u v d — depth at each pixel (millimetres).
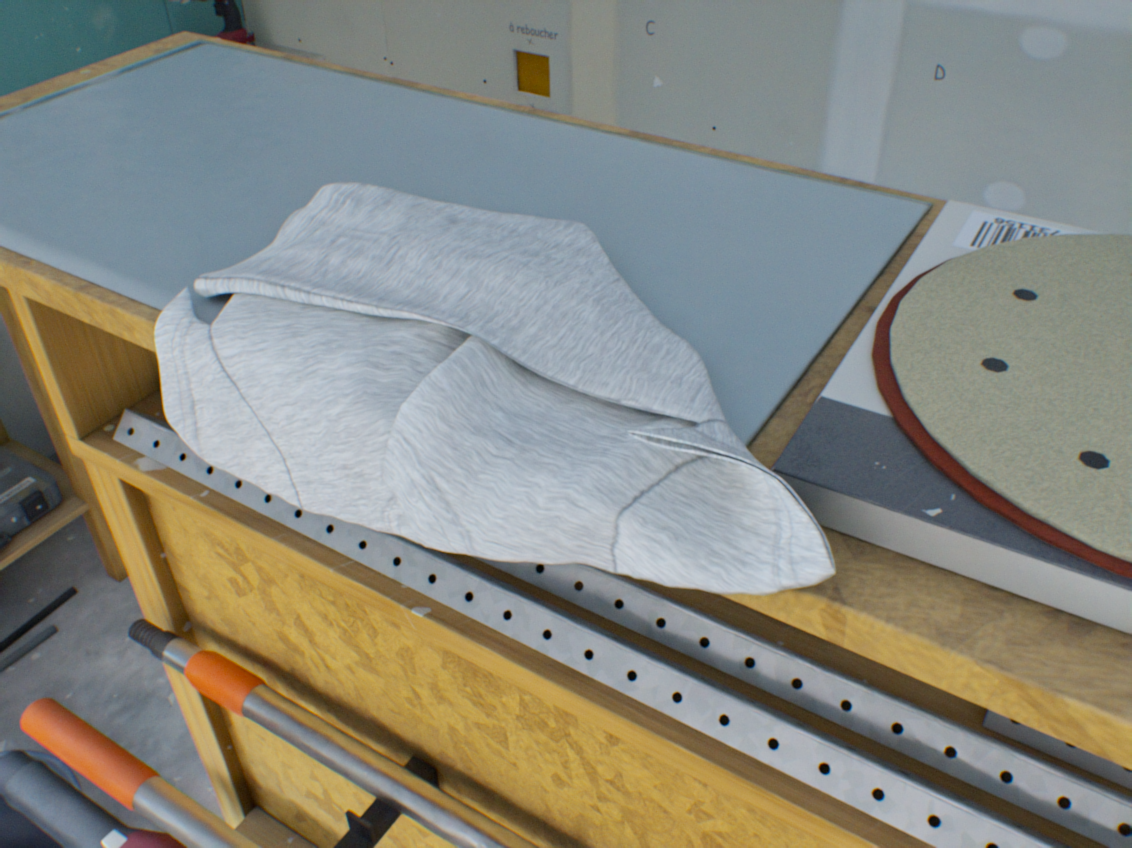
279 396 427
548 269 445
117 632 2361
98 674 2267
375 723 838
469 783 802
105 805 2012
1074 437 351
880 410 373
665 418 387
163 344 460
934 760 572
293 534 729
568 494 360
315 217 509
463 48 2447
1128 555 307
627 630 654
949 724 572
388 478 399
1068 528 316
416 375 416
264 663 898
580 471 364
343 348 419
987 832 526
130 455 802
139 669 2276
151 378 859
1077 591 312
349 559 709
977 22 1808
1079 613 316
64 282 494
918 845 536
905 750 578
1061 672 301
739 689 617
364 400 406
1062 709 296
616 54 2233
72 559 2550
